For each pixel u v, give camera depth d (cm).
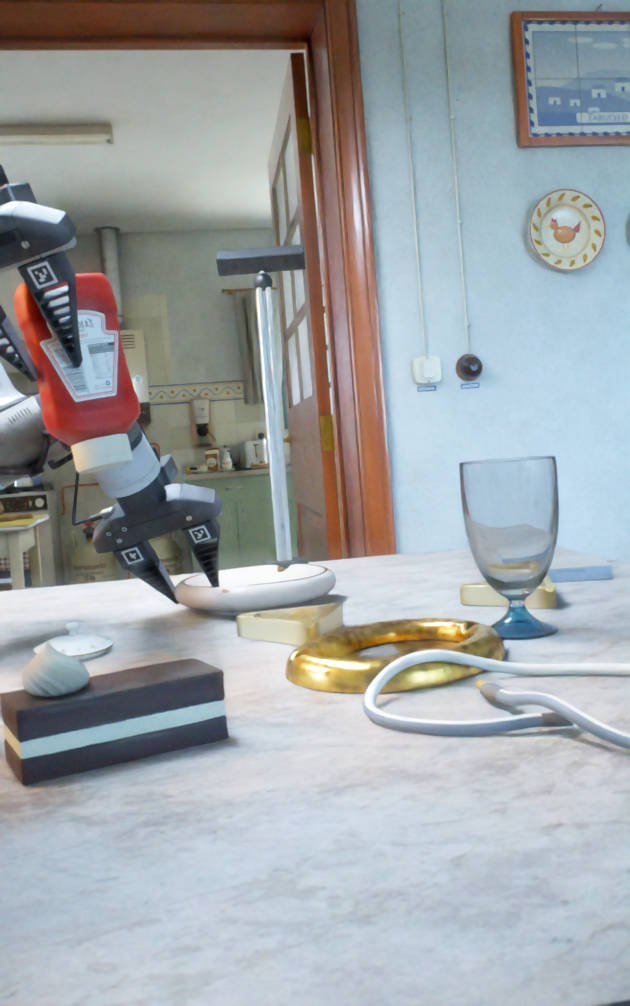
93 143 432.3
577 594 97.0
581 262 235.5
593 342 239.0
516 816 41.9
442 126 230.5
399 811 43.5
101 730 53.0
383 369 229.7
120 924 34.8
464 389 233.4
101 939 33.8
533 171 234.9
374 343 227.0
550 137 233.4
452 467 233.5
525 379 236.2
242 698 65.8
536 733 53.2
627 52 236.7
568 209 236.1
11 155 463.1
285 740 55.5
